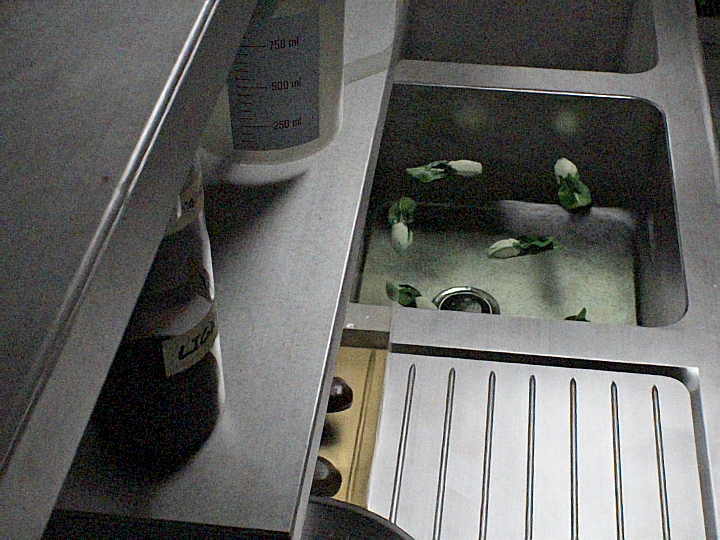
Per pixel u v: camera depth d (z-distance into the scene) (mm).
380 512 1227
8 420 209
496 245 1692
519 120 1868
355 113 839
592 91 1831
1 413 210
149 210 281
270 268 711
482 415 1330
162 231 294
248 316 679
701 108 1795
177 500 578
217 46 336
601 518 1221
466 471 1268
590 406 1340
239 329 670
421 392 1356
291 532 565
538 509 1230
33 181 262
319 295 692
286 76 747
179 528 571
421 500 1239
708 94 1822
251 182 776
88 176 264
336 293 693
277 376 642
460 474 1265
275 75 744
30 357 220
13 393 213
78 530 581
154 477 589
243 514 572
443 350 1402
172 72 297
